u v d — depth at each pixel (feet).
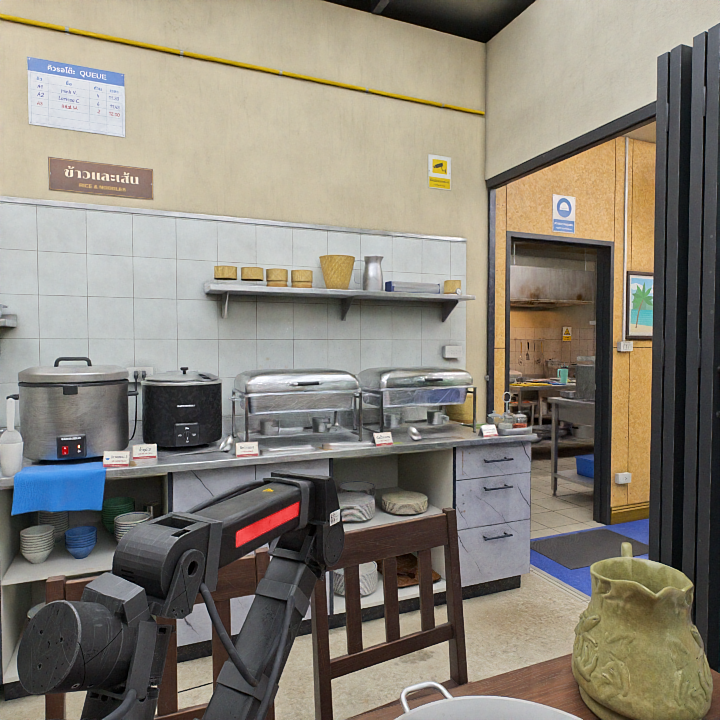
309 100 9.623
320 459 7.772
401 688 6.734
